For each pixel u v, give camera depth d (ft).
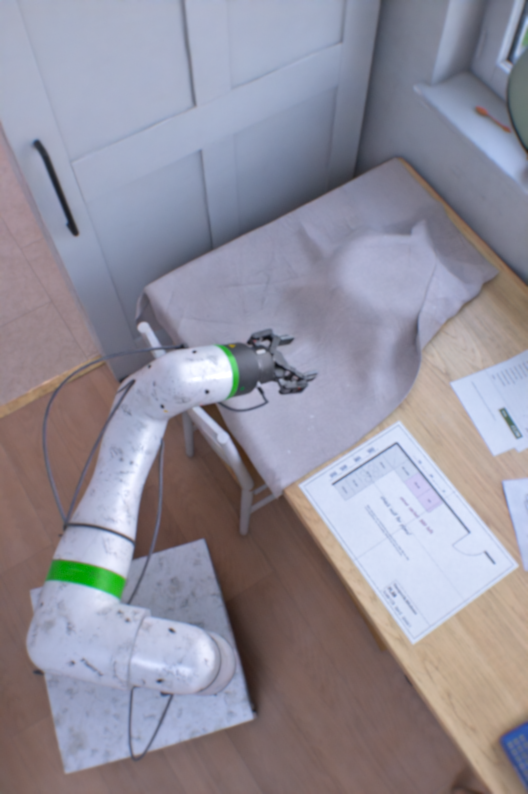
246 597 7.254
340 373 5.622
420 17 5.597
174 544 7.499
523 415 5.448
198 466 7.879
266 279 6.025
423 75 5.974
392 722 6.727
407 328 5.563
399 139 6.787
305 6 5.326
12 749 6.620
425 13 5.517
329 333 5.650
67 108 4.887
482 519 5.099
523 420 5.430
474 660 4.678
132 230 6.320
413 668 4.662
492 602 4.843
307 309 5.811
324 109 6.470
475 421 5.429
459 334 5.774
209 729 5.088
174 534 7.546
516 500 5.152
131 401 3.981
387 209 6.340
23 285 8.961
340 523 5.090
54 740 6.666
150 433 3.969
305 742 6.658
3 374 8.407
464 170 6.168
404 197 6.400
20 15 4.074
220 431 4.929
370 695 6.837
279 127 6.321
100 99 4.985
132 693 4.873
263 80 5.691
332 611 7.187
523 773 4.235
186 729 5.089
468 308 5.882
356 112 6.719
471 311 5.869
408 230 6.026
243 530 7.364
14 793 6.432
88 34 4.496
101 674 3.326
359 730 6.699
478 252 6.125
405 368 5.631
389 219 6.291
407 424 5.428
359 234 5.919
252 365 4.024
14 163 5.284
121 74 4.911
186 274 6.027
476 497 5.171
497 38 5.469
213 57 5.208
